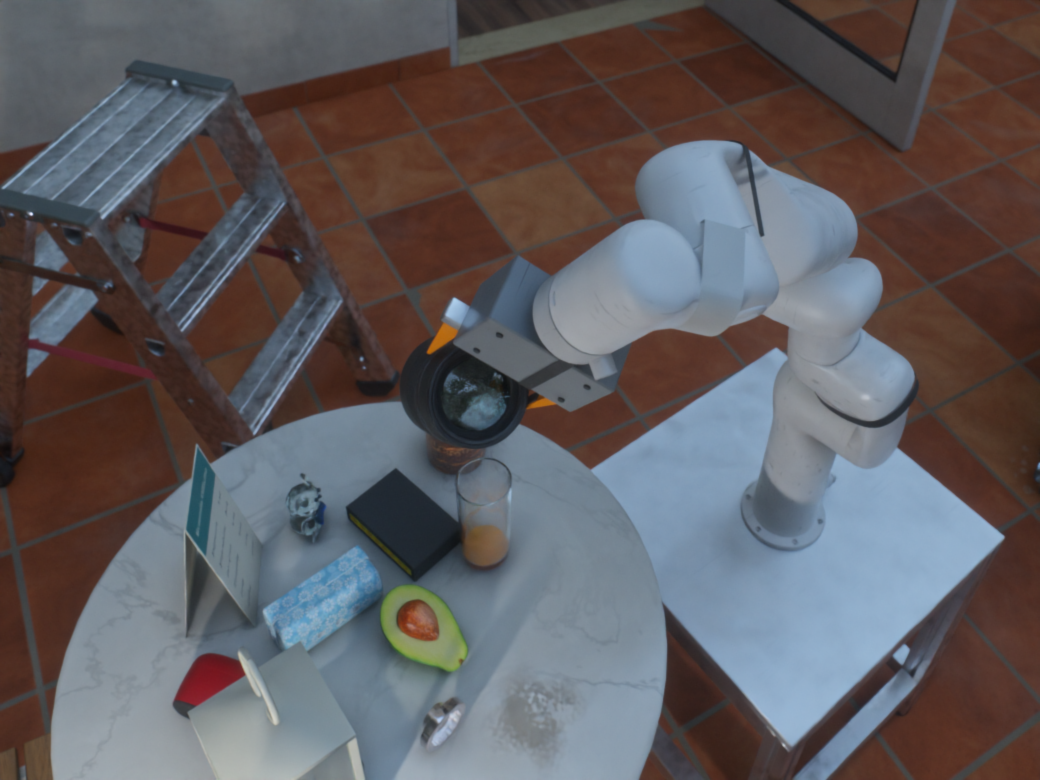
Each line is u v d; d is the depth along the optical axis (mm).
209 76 1880
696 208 751
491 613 1174
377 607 1169
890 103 3170
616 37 3609
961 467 2290
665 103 3314
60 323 2031
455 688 1106
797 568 1454
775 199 873
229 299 2511
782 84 3455
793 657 1354
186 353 1724
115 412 2229
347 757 1044
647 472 1560
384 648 1133
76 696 1070
